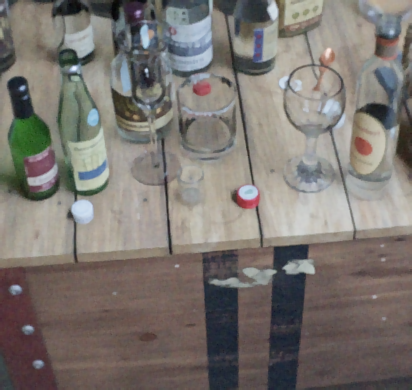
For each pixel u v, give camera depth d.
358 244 1.303
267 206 1.306
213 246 1.274
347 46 1.541
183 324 1.410
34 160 1.261
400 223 1.279
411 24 1.285
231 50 1.566
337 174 1.344
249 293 1.366
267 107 1.443
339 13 1.604
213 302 1.375
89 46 1.504
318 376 1.561
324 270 1.340
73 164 1.280
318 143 1.388
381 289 1.389
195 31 1.426
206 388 1.557
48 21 1.611
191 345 1.455
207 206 1.309
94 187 1.315
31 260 1.262
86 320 1.382
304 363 1.525
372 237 1.290
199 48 1.454
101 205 1.315
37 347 1.420
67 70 1.172
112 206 1.313
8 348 1.417
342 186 1.328
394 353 1.530
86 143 1.250
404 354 1.535
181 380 1.531
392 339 1.496
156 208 1.309
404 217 1.286
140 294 1.345
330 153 1.373
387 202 1.305
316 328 1.451
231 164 1.363
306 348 1.491
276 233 1.273
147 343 1.441
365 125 1.208
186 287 1.342
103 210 1.309
